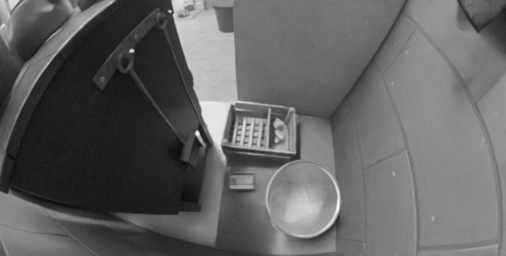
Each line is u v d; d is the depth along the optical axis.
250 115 0.929
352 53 0.564
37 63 0.065
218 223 0.682
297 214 0.723
